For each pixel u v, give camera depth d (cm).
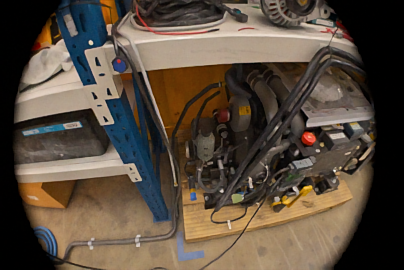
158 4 37.0
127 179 124.8
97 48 30.6
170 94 124.3
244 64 83.7
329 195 97.0
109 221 104.2
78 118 44.5
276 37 34.1
